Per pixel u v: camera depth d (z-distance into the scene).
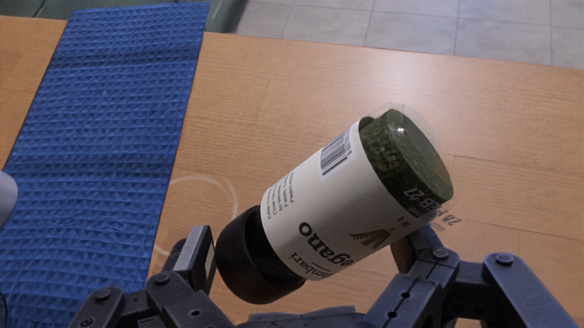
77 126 0.343
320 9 1.641
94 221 0.300
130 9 0.401
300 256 0.160
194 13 0.386
